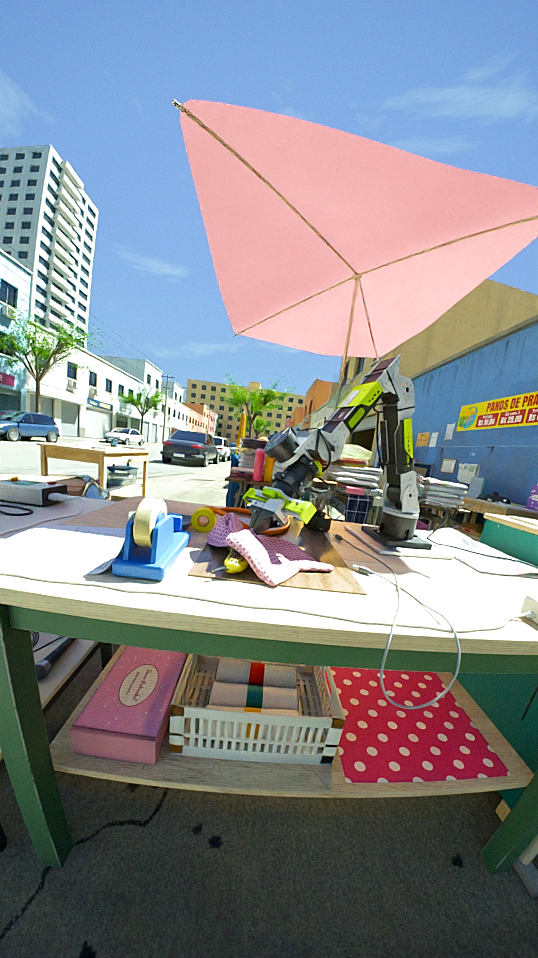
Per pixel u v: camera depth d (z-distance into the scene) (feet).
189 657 2.058
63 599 0.993
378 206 3.665
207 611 1.052
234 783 1.600
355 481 6.335
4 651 1.130
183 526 1.932
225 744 1.713
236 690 2.077
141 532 1.188
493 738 2.063
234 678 2.267
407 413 2.001
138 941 1.273
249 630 1.042
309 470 1.749
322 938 1.395
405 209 3.581
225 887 1.622
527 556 2.454
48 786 1.445
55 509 2.309
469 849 1.920
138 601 1.046
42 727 1.398
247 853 1.841
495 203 3.097
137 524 1.181
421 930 1.430
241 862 1.781
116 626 1.167
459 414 15.432
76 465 21.278
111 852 1.702
